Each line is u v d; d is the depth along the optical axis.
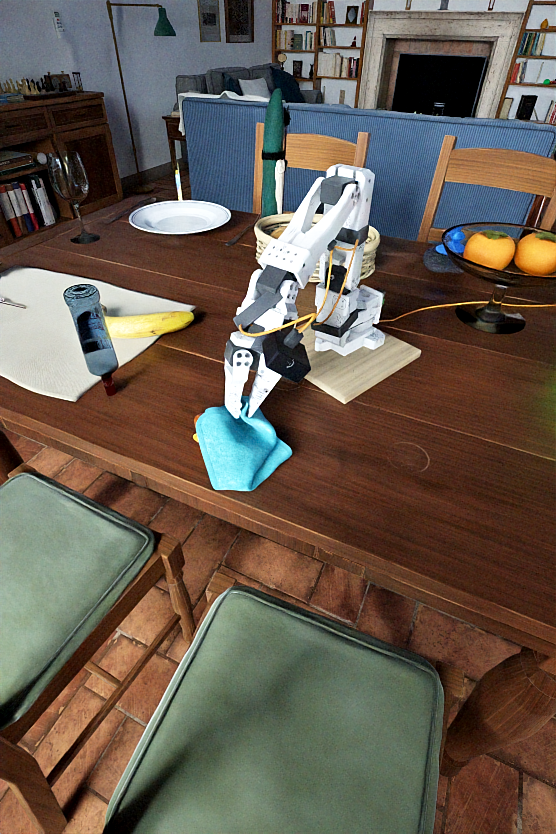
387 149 2.546
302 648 0.669
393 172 2.601
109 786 0.888
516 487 0.502
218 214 1.157
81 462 1.542
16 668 0.641
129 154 3.986
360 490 0.495
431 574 0.420
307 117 2.622
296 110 2.638
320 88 5.776
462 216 2.591
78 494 0.887
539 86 4.745
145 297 0.829
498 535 0.454
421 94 5.166
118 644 1.092
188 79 4.145
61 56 3.156
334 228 0.482
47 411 0.586
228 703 0.610
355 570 0.463
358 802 0.534
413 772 0.560
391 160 2.569
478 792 0.891
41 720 0.970
